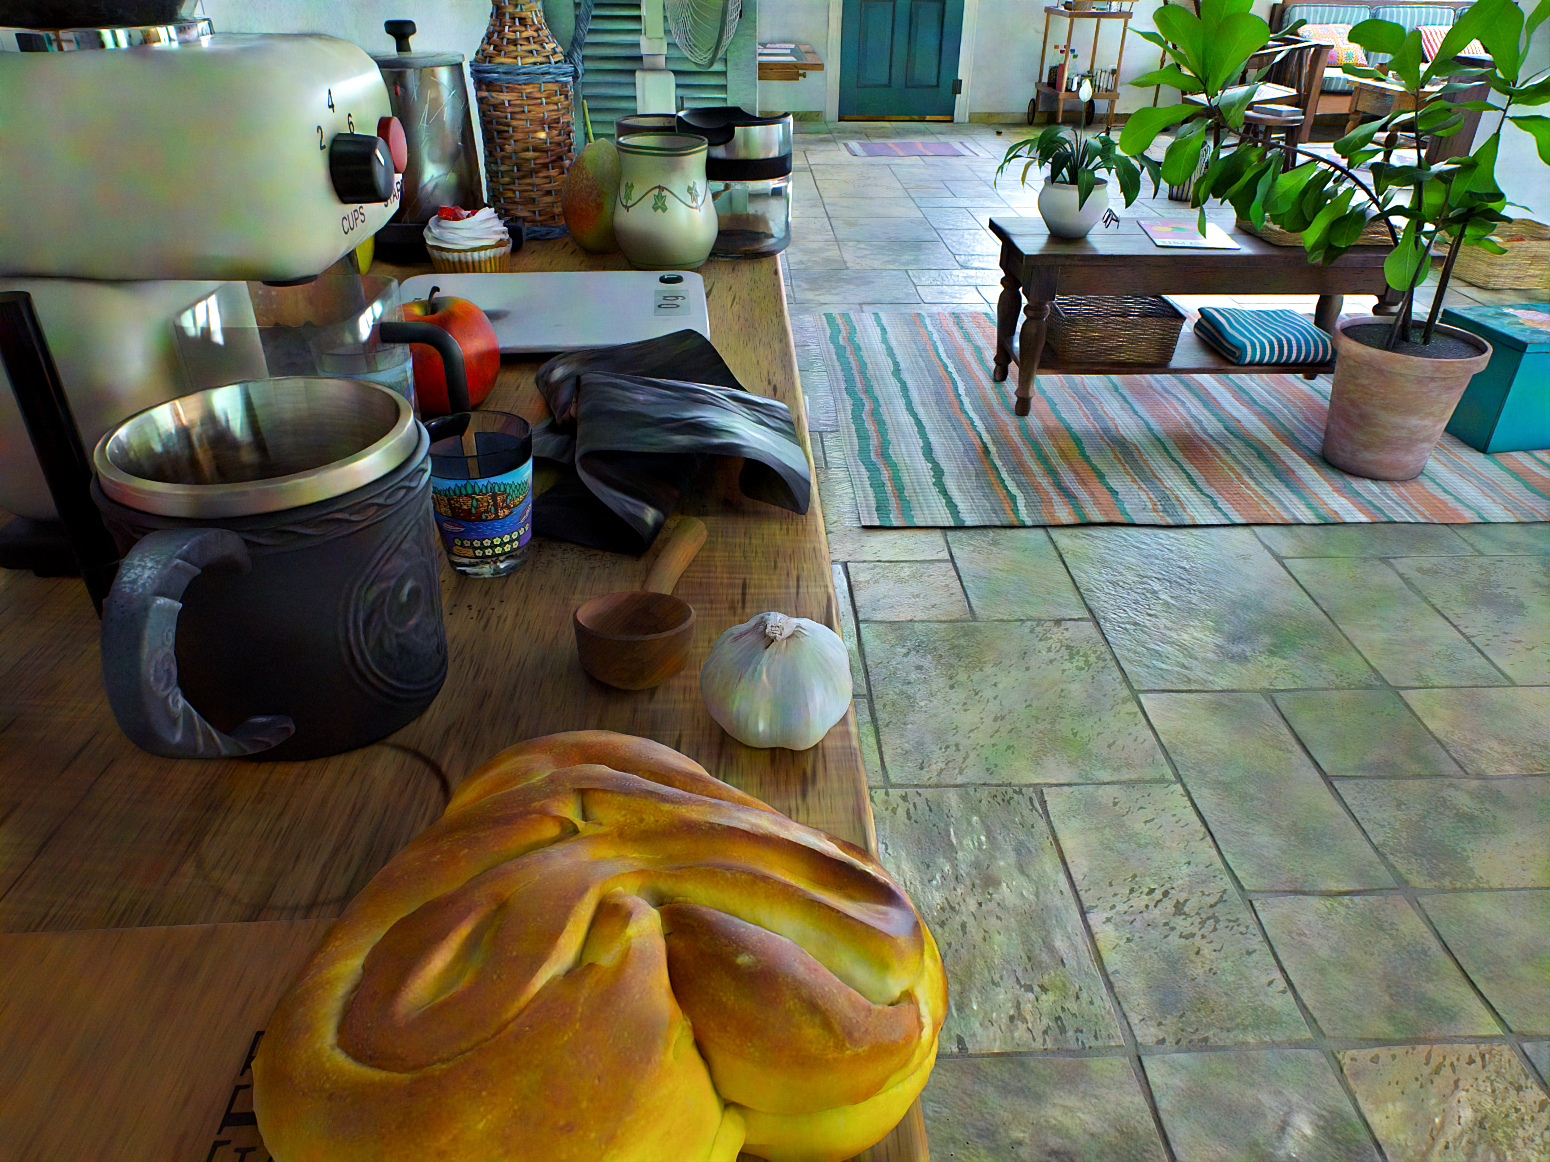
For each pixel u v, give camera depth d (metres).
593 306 0.725
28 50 0.356
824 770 0.349
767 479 0.494
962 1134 1.180
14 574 0.450
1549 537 2.395
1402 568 2.267
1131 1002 1.330
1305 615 2.104
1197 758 1.730
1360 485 2.603
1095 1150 1.166
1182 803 1.638
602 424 0.455
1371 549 2.337
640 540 0.475
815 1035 0.213
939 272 4.256
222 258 0.375
